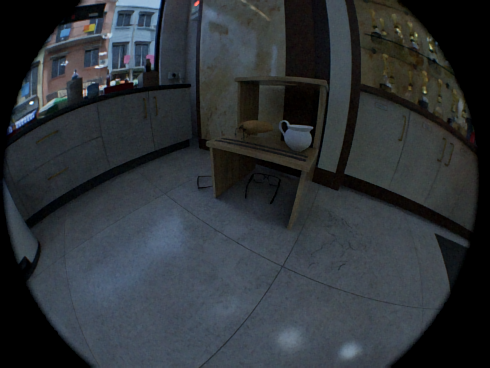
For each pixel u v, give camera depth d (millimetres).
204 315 250
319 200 647
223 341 195
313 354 143
